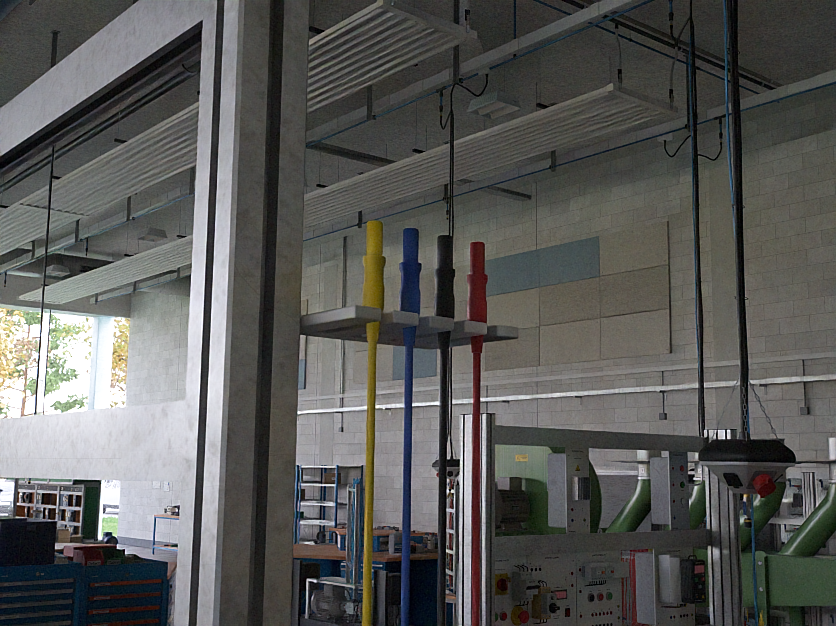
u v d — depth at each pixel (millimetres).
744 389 3622
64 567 7626
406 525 482
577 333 15219
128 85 648
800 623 6318
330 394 20009
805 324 12472
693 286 13773
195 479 477
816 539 6053
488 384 16560
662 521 3839
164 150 12767
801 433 12361
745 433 3513
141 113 14270
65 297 23791
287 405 485
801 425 12372
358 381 19294
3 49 12185
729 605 3846
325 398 20061
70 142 14378
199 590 463
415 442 17875
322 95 10898
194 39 582
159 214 19865
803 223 12638
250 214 484
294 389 489
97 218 20252
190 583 470
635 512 7059
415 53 9733
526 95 13395
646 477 7000
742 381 3630
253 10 498
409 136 15074
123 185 14423
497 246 16807
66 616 7620
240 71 490
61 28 11577
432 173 13679
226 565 456
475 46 11887
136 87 645
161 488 25096
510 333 525
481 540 3093
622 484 8545
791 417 12482
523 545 3305
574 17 9382
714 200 13662
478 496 512
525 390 15965
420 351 17983
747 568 6249
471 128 14693
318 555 12441
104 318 28740
